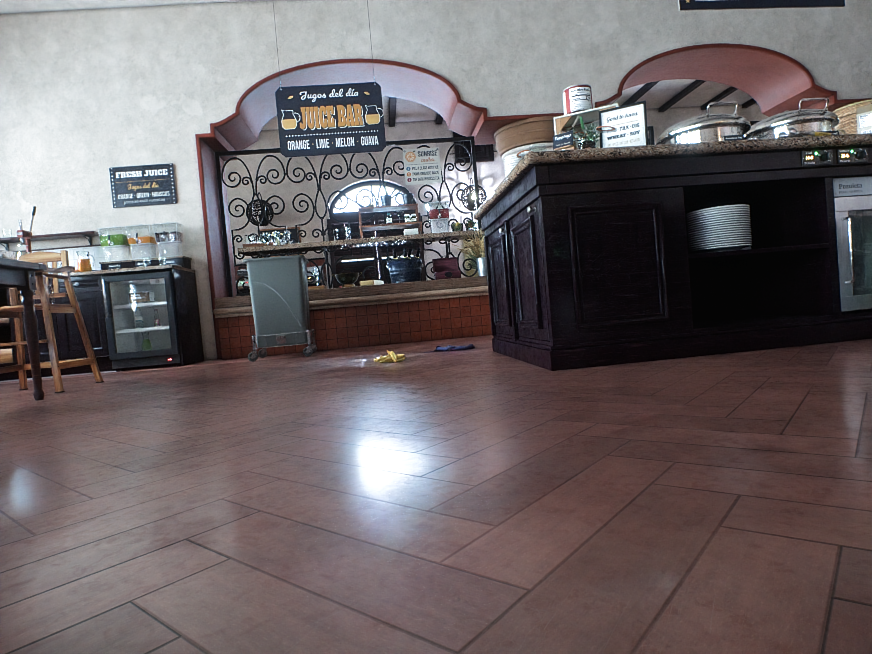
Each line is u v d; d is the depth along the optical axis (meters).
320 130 5.231
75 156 5.415
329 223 8.568
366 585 0.614
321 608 0.573
